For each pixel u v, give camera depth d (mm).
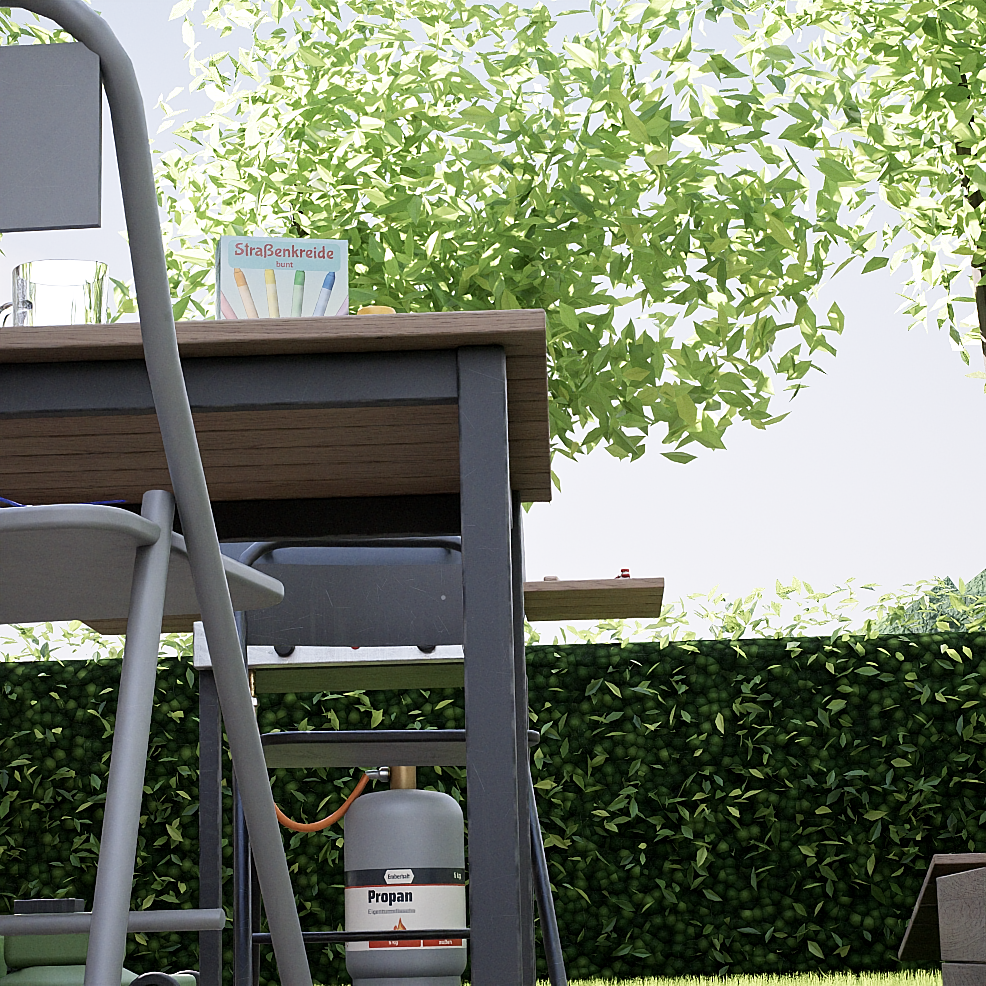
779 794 9725
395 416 2375
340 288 2210
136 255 1469
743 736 9779
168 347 1482
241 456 2545
